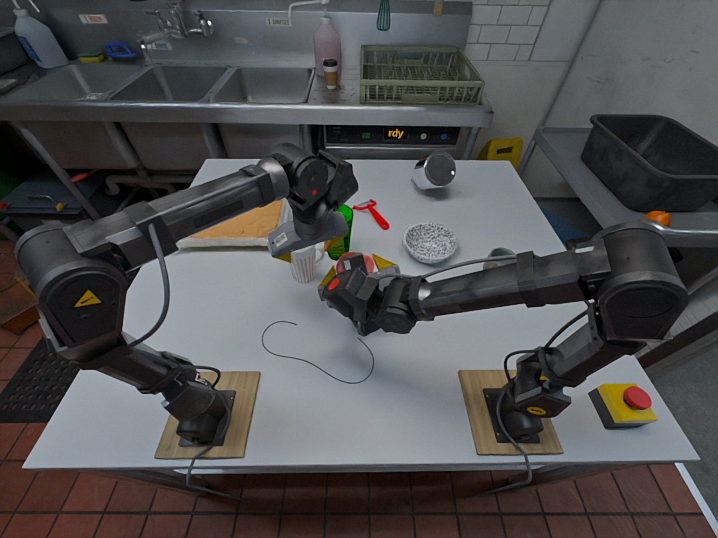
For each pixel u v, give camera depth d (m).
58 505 1.101
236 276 0.828
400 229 0.962
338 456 0.556
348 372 0.658
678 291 0.256
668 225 0.840
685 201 0.884
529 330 0.732
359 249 0.902
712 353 1.527
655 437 0.583
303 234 0.529
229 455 0.544
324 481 1.159
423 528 1.074
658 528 1.082
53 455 0.550
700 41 1.044
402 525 1.078
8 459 1.191
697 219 0.904
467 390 0.625
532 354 0.502
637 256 0.277
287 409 0.607
